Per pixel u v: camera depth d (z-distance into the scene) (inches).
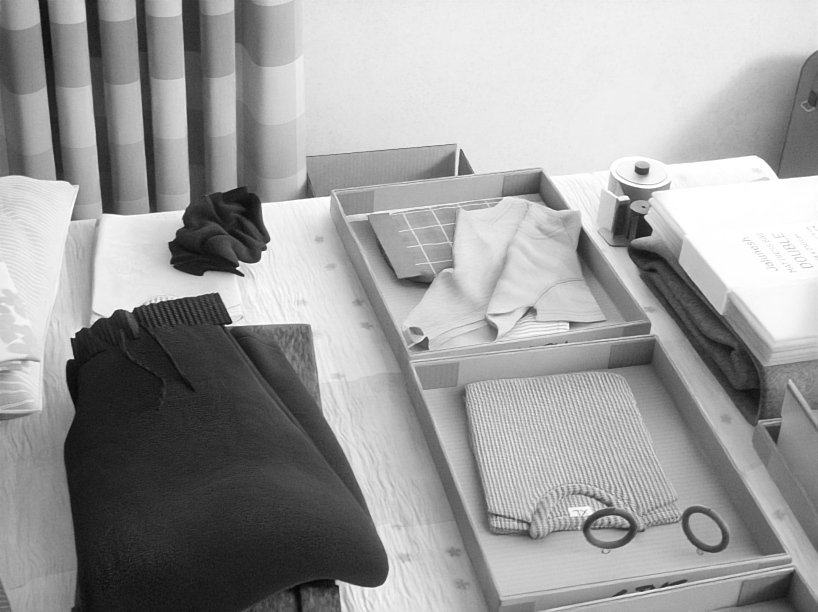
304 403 64.65
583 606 57.78
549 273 77.58
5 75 91.27
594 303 76.81
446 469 64.23
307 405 64.60
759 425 67.64
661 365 71.75
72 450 63.32
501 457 66.16
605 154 113.48
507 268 77.00
